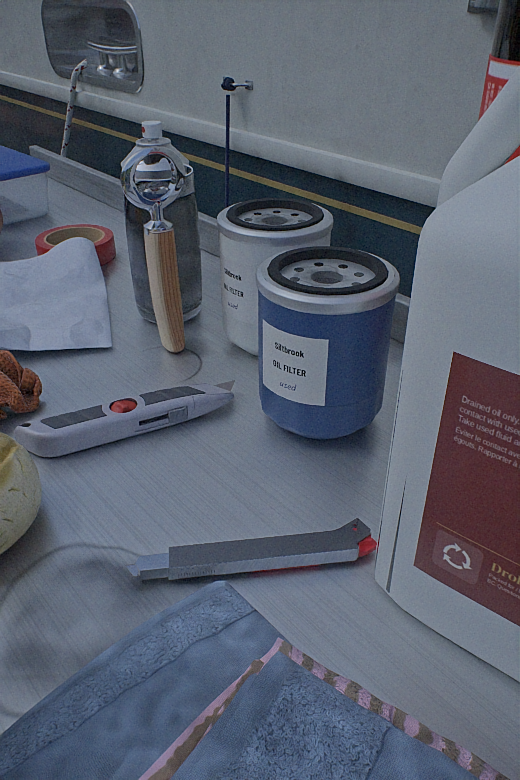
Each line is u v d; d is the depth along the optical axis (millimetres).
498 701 296
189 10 1263
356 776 207
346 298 385
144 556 354
